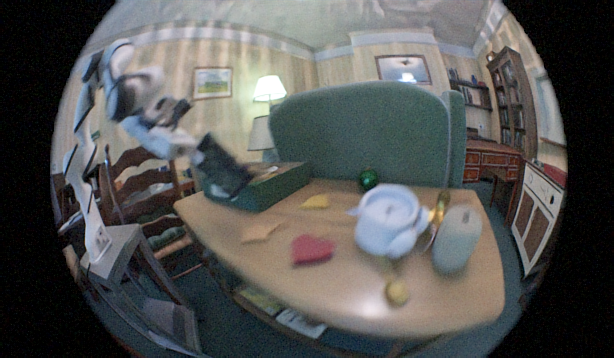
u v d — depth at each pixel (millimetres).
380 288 165
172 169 615
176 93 1307
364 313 133
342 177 645
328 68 3210
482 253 128
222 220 383
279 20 1771
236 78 1932
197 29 1182
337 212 384
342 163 619
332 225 335
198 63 1422
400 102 418
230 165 317
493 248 116
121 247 213
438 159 418
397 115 441
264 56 2229
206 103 1664
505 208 761
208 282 898
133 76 125
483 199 1302
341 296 167
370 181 442
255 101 2222
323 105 555
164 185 893
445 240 147
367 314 130
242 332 529
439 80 1819
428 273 159
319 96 553
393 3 1068
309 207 413
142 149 453
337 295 170
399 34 1870
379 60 2290
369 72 2482
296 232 324
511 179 577
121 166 358
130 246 275
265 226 338
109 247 164
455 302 85
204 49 1413
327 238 295
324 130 598
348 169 616
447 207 302
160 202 561
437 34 1473
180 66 1232
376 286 171
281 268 229
